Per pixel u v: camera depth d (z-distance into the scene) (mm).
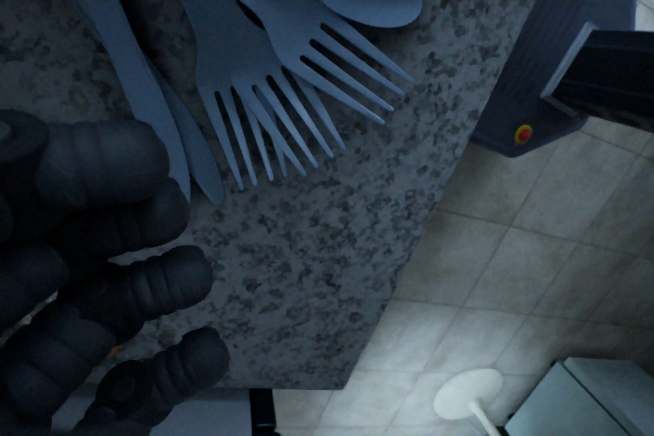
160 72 150
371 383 1651
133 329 81
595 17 802
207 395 273
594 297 1729
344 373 267
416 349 1607
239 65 148
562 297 1671
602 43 764
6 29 132
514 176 1276
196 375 79
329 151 155
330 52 161
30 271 60
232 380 245
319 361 255
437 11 163
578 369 1751
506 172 1260
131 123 59
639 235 1587
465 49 174
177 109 157
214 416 260
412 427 1911
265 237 198
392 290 238
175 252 84
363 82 171
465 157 1194
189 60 150
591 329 1857
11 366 63
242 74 150
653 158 1387
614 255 1613
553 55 823
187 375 79
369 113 151
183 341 84
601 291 1719
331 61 163
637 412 1572
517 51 798
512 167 1256
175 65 150
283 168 161
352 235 210
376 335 1504
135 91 143
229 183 179
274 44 141
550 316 1720
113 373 80
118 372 80
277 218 194
